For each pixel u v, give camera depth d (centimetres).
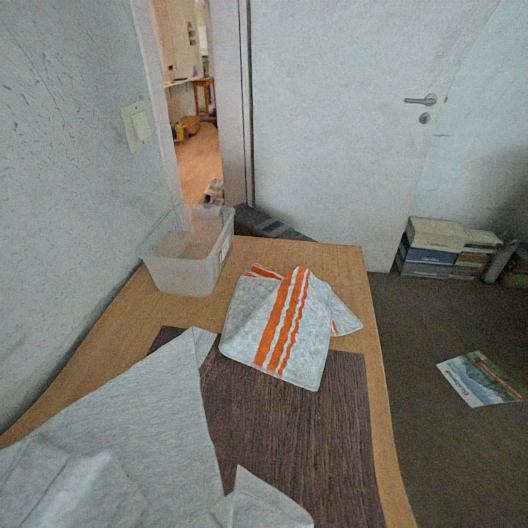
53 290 38.4
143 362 38.3
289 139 143.2
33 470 27.7
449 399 117.1
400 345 140.5
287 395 35.7
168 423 32.7
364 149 139.4
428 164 155.5
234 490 27.4
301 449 30.6
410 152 135.7
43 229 35.8
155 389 36.0
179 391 35.9
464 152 147.5
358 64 117.2
